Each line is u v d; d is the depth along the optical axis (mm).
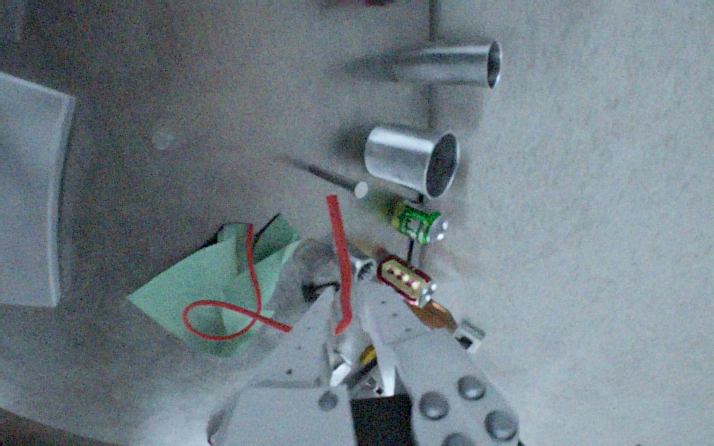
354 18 182
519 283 428
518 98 270
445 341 52
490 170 367
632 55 135
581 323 340
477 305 564
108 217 103
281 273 259
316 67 183
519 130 294
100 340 110
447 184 286
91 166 85
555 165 277
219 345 219
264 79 156
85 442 417
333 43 182
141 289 136
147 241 132
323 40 173
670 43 96
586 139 226
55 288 71
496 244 432
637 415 267
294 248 243
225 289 189
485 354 643
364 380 651
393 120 294
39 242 58
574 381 399
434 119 397
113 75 75
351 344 498
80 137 73
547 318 404
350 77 215
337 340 438
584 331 340
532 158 300
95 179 89
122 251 117
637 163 185
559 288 356
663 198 171
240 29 121
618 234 238
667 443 197
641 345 244
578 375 384
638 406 263
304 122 203
